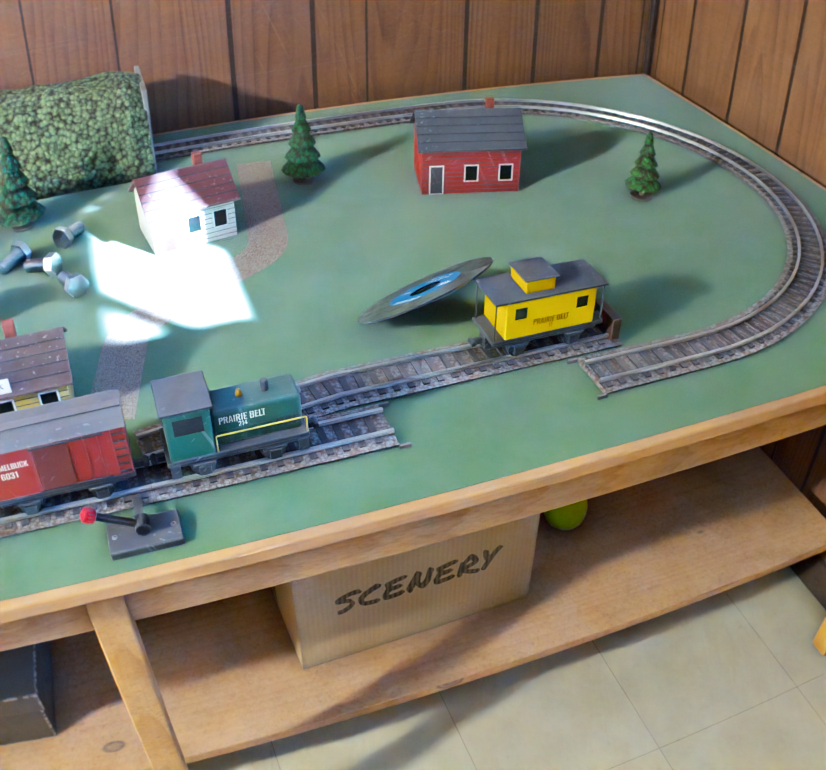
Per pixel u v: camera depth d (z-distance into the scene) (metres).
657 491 1.633
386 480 0.885
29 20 1.388
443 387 1.001
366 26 1.616
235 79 1.589
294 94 1.647
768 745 1.441
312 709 1.273
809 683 1.539
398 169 1.443
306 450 0.900
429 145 1.321
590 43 1.798
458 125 1.335
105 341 1.064
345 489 0.875
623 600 1.435
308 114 1.633
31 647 1.201
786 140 1.532
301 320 1.101
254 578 0.896
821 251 1.237
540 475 0.894
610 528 1.561
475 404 0.978
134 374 1.014
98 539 0.816
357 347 1.058
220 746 1.219
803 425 1.097
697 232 1.294
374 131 1.568
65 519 0.827
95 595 0.774
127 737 1.222
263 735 1.236
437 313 1.115
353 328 1.088
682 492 1.631
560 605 1.429
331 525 0.838
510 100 1.673
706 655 1.599
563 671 1.579
